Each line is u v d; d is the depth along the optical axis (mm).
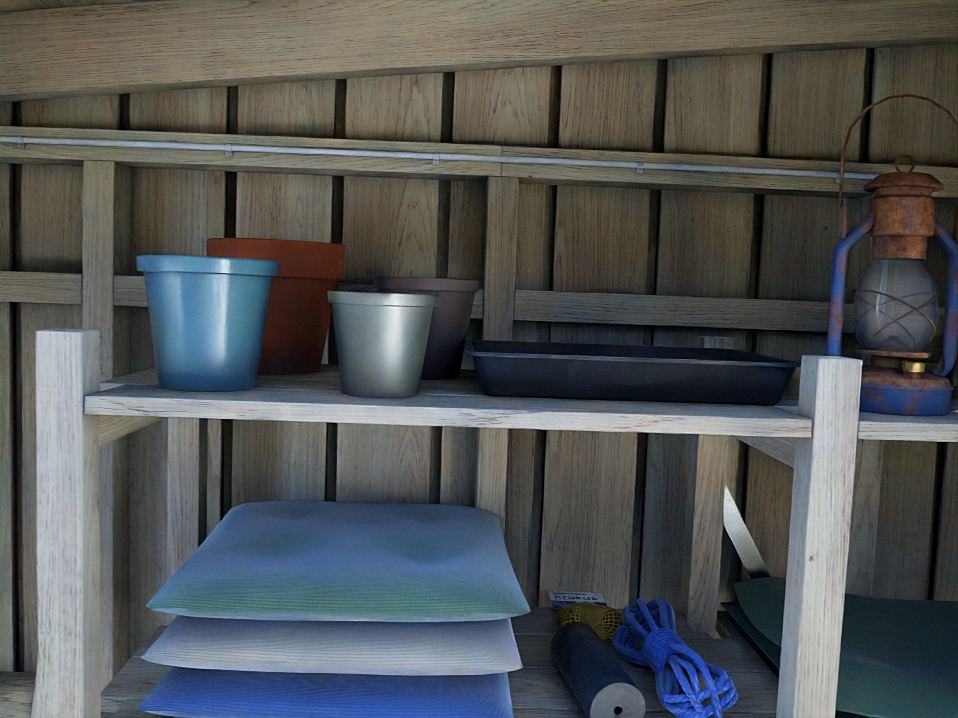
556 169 1261
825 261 1356
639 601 1128
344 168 1251
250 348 915
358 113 1314
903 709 907
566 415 847
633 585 1411
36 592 1356
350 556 962
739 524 1312
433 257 1335
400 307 881
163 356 893
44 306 1321
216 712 884
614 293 1349
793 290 1358
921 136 1345
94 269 1250
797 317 1292
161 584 1361
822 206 1349
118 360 1285
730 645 1184
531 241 1338
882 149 1345
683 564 1306
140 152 1239
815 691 877
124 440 1319
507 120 1322
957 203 1351
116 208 1255
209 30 1253
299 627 910
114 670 1306
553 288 1345
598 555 1382
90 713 871
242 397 861
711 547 1266
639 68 1322
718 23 1277
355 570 923
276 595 878
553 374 938
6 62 1246
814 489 860
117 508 1300
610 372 938
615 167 1264
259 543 1009
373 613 882
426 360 1096
